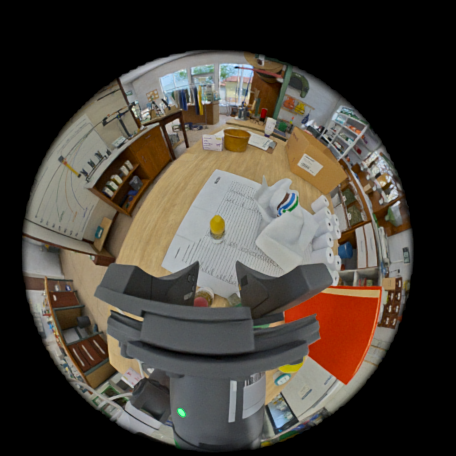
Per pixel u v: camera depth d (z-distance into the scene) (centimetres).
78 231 57.6
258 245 21.1
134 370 14.7
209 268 22.2
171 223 24.3
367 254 37.1
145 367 14.0
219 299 21.0
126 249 23.1
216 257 22.6
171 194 26.1
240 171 27.8
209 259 22.5
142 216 24.9
